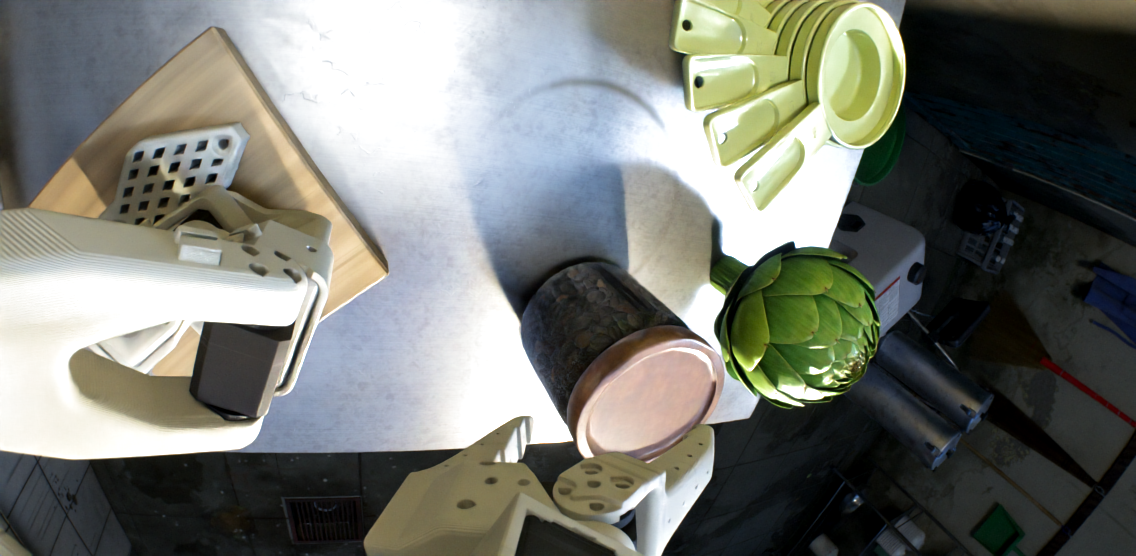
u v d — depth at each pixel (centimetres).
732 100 19.7
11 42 12.1
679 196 31.2
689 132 29.0
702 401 25.6
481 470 11.6
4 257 5.4
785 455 220.5
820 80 18.2
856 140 21.7
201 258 9.1
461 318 29.8
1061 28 37.6
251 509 121.2
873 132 21.6
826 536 281.3
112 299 7.4
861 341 24.4
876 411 137.1
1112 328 138.3
